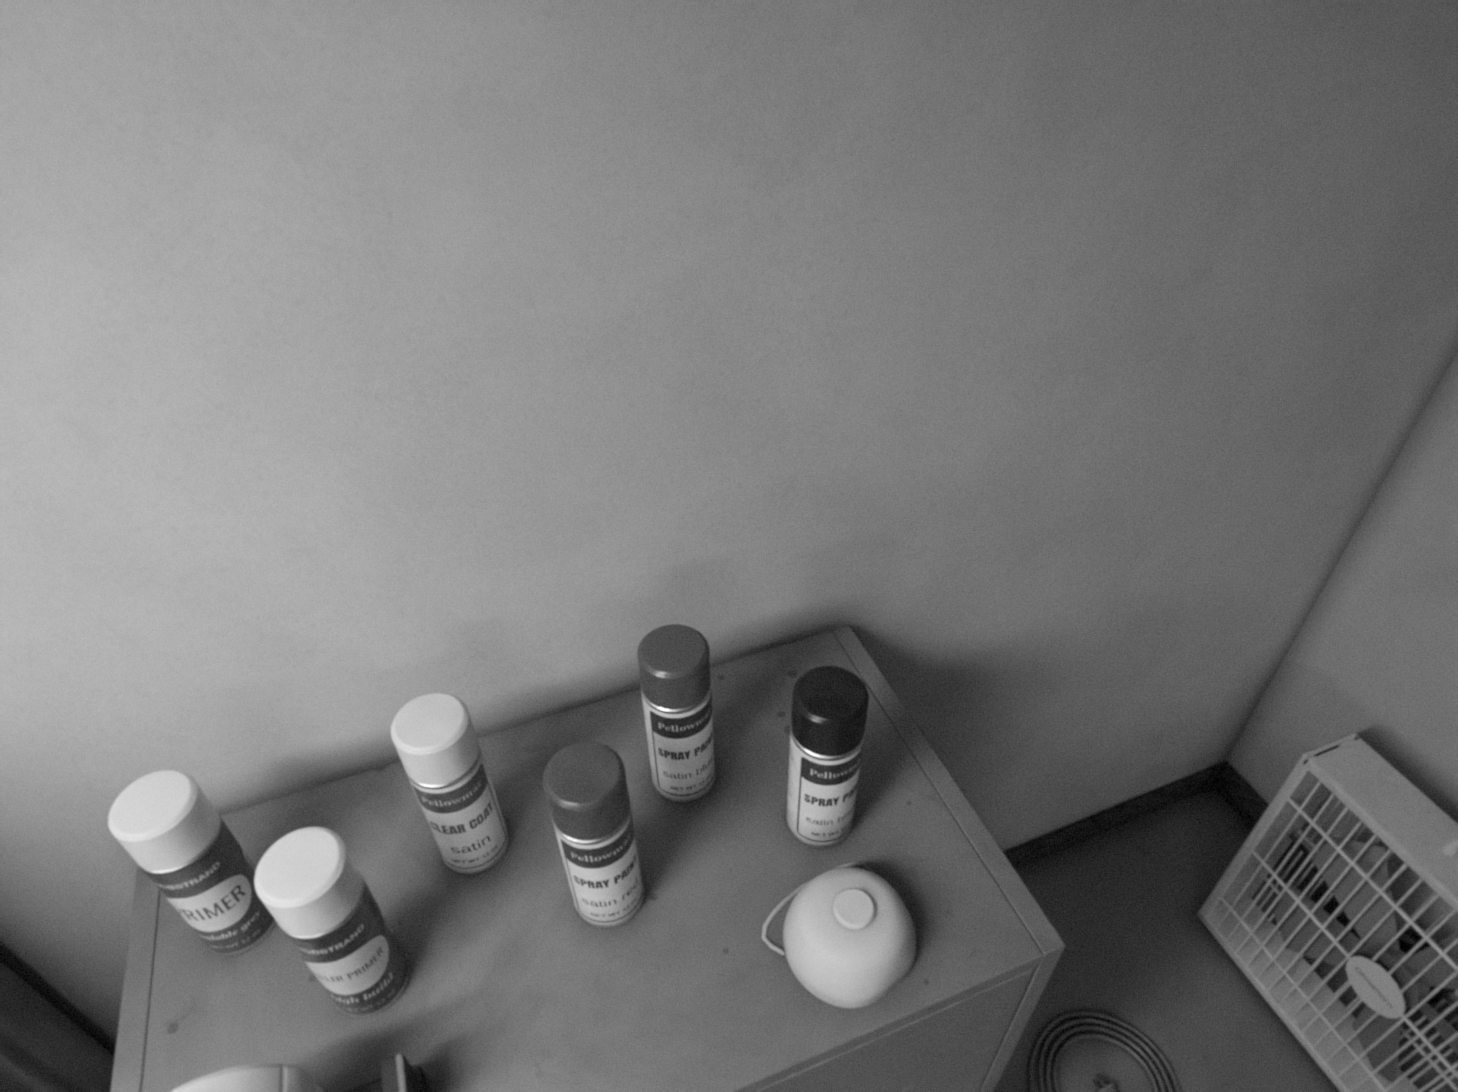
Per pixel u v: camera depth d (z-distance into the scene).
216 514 0.751
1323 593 1.584
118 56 0.549
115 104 0.562
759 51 0.684
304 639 0.860
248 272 0.648
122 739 0.854
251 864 0.818
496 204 0.682
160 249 0.619
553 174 0.684
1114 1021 1.592
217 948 0.819
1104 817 1.825
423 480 0.803
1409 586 1.432
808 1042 0.761
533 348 0.765
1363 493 1.429
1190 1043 1.566
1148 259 0.956
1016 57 0.762
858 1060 0.802
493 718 1.019
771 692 1.048
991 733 1.457
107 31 0.540
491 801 0.852
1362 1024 1.486
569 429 0.826
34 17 0.524
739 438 0.903
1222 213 0.955
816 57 0.702
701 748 0.895
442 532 0.843
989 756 1.503
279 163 0.614
